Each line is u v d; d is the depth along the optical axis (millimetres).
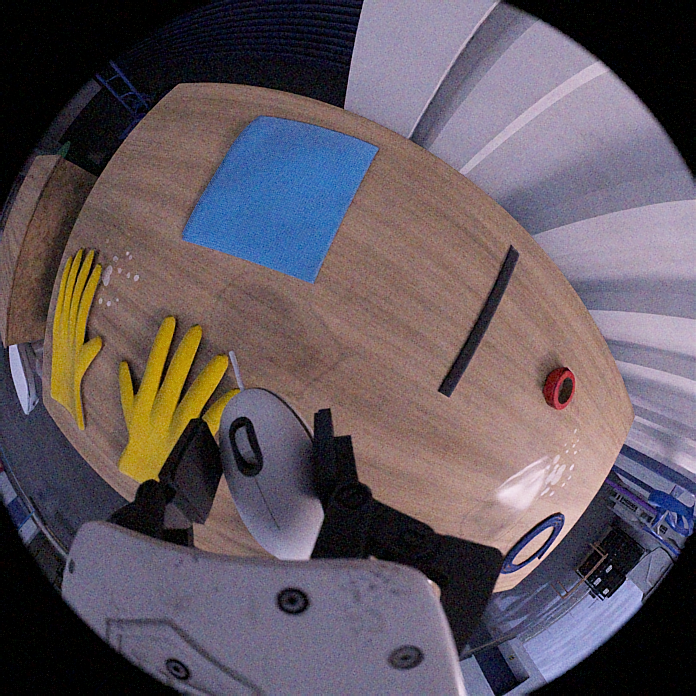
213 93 157
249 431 98
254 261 204
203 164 181
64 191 189
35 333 278
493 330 245
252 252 202
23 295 180
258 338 218
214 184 184
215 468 98
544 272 244
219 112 168
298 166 189
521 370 257
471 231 226
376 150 197
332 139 187
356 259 218
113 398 203
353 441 243
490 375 252
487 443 266
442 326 237
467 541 51
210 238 194
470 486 274
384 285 225
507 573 338
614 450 345
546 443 285
